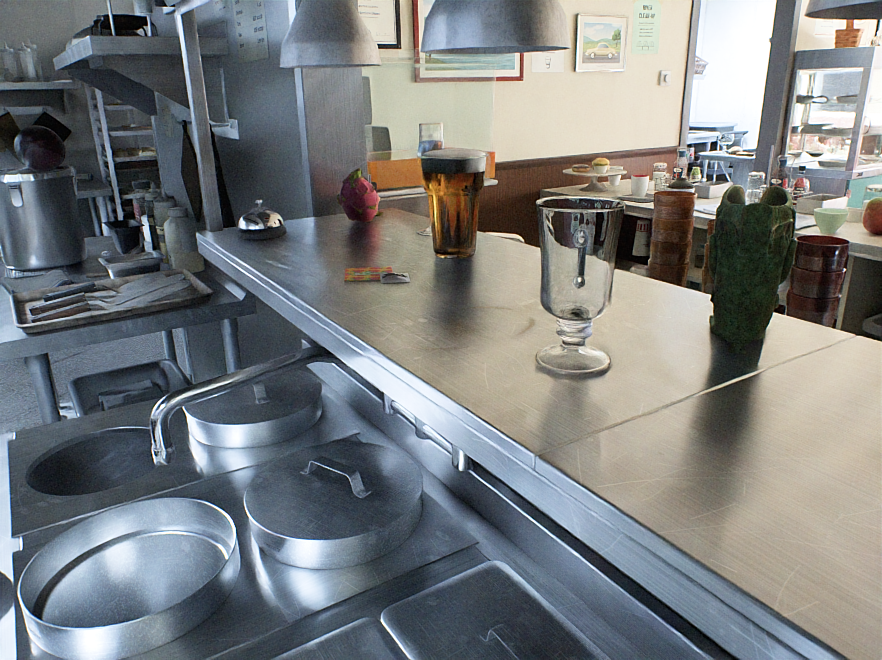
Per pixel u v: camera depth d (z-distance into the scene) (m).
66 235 2.152
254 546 0.893
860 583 0.344
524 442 0.487
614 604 0.738
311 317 0.810
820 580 0.347
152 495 1.016
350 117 1.358
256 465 1.092
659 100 3.933
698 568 0.362
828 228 2.420
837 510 0.403
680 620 0.679
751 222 0.562
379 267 0.968
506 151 3.454
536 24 0.632
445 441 0.936
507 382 0.587
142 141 4.857
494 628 0.714
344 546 0.837
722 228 0.603
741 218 0.569
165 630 0.730
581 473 0.447
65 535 0.858
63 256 2.155
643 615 0.701
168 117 2.377
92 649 0.708
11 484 1.048
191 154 1.917
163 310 1.723
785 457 0.461
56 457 1.226
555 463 0.459
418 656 0.711
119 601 0.915
